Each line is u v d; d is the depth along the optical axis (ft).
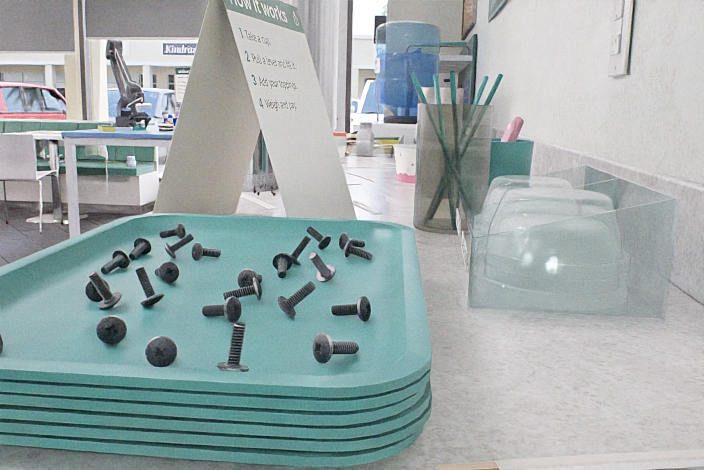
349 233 1.868
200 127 2.284
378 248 1.762
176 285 1.357
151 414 0.790
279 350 1.014
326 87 14.171
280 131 2.180
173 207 2.327
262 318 1.163
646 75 2.321
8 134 16.073
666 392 1.127
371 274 1.487
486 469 0.866
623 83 2.586
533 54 4.725
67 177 11.654
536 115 4.510
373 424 0.794
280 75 2.301
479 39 9.284
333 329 1.115
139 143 11.392
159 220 1.895
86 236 1.583
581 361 1.262
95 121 20.900
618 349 1.330
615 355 1.297
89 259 1.517
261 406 0.779
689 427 1.000
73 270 1.428
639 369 1.227
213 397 0.781
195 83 2.133
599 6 2.981
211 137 2.394
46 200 20.126
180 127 2.153
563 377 1.184
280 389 0.773
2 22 20.787
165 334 1.069
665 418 1.029
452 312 1.551
